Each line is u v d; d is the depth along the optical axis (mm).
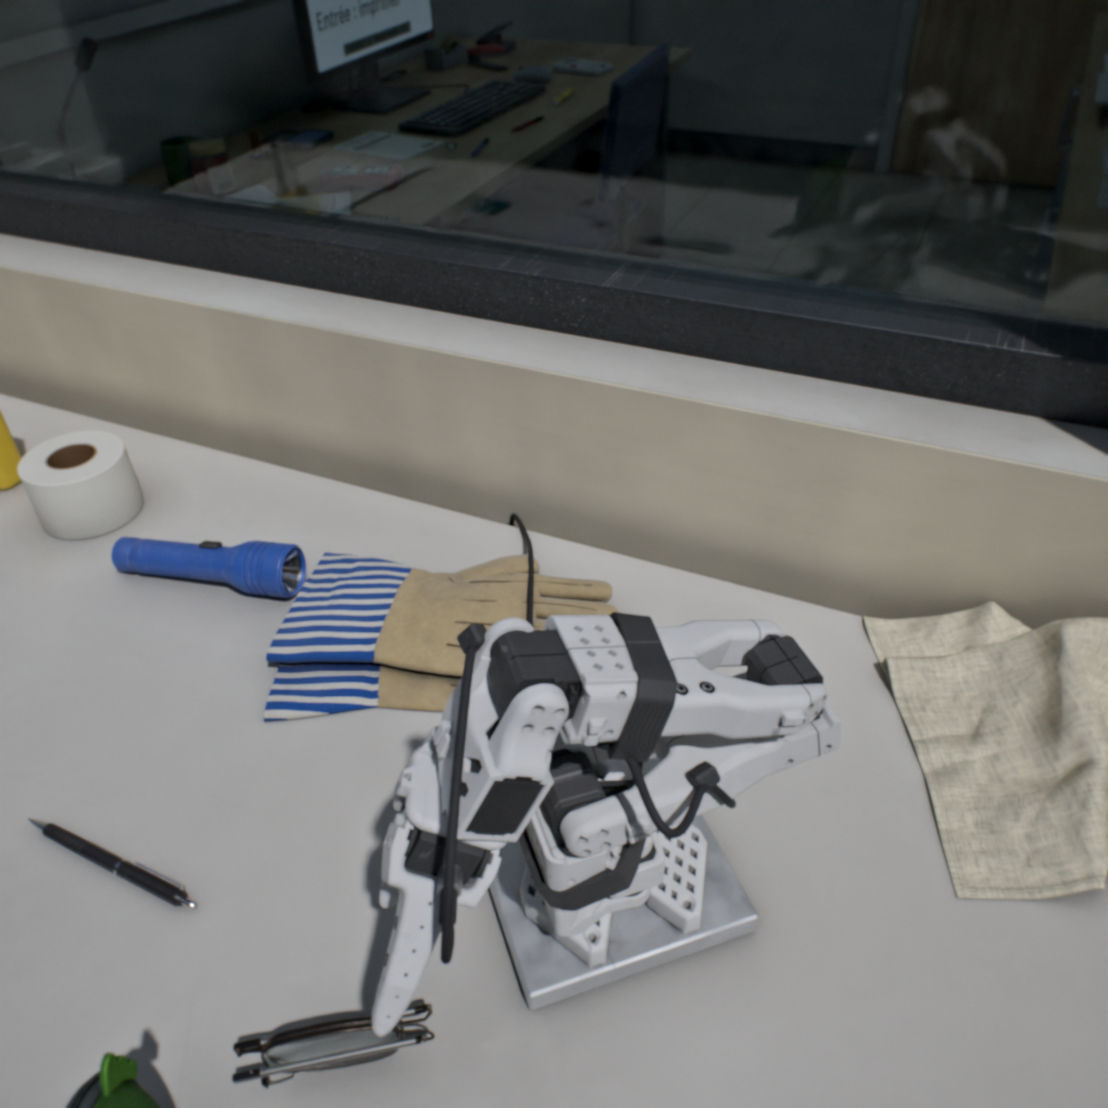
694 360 797
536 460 849
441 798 419
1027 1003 516
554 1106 484
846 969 534
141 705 707
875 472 715
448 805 412
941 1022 510
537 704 383
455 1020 519
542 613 735
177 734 684
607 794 514
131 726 692
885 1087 486
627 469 812
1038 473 662
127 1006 532
